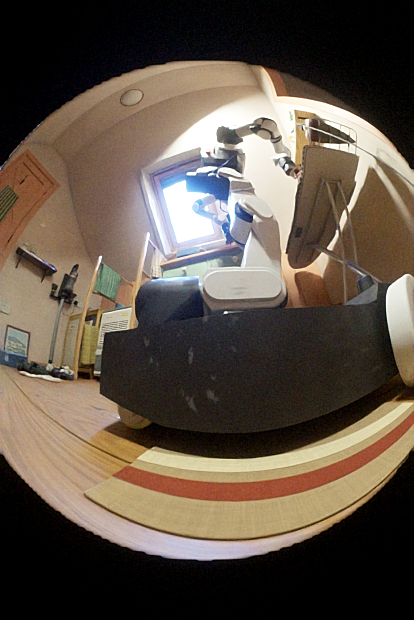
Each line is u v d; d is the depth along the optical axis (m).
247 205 0.451
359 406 0.153
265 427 0.123
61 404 0.254
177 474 0.096
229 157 0.644
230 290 0.322
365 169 0.329
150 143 1.028
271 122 0.404
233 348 0.158
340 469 0.055
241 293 0.319
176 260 1.085
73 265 1.496
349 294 0.849
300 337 0.156
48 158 0.736
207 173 0.627
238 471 0.097
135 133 0.952
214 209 1.494
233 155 0.649
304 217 0.745
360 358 0.142
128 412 0.196
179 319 0.328
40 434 0.095
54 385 0.456
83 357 0.909
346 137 0.236
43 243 1.073
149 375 0.180
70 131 0.627
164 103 0.728
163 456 0.127
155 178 1.379
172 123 0.896
